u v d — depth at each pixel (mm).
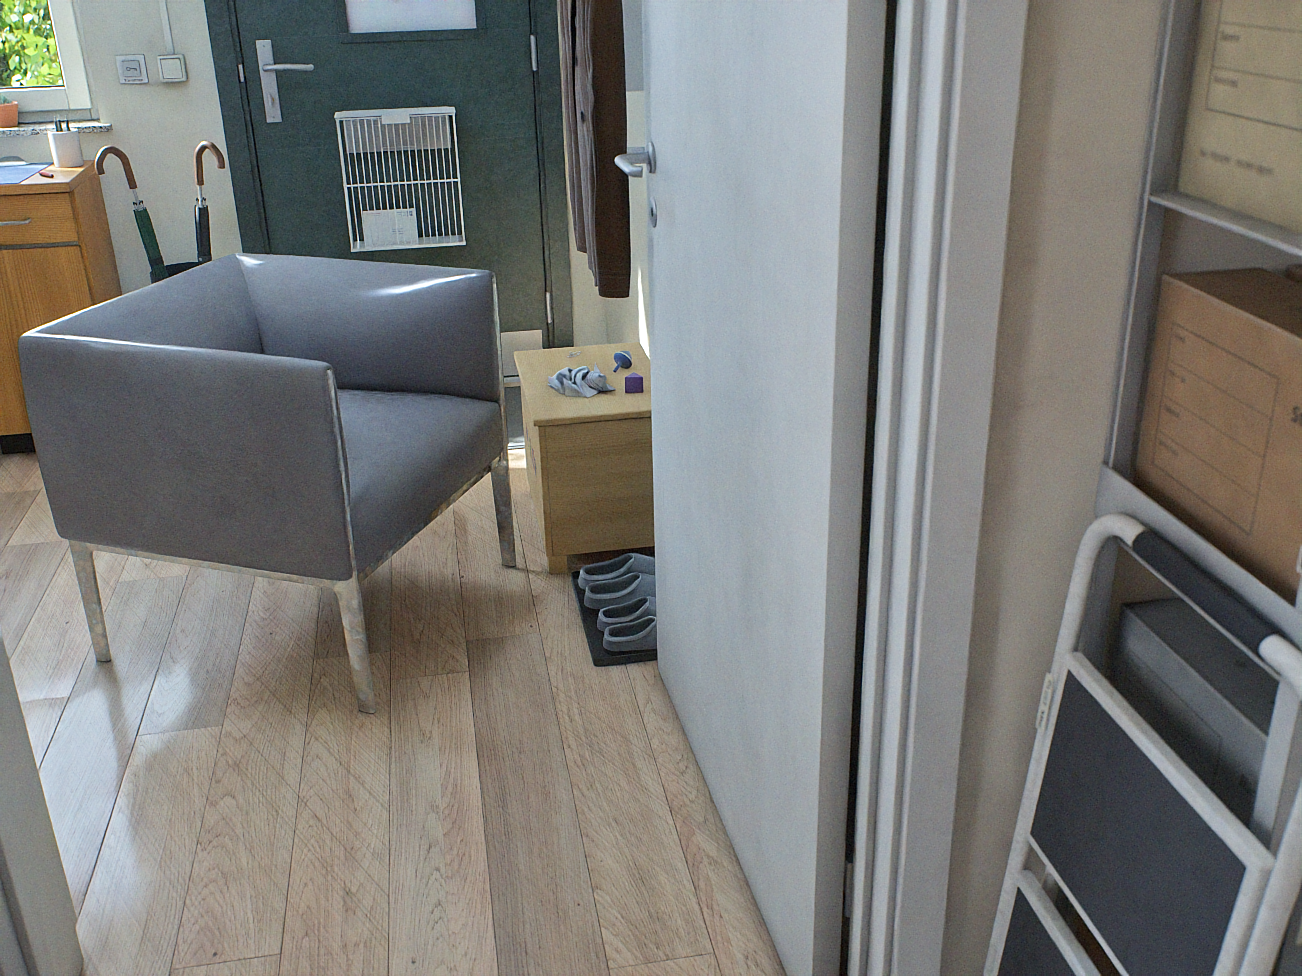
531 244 4182
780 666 1733
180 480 2432
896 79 1263
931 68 1176
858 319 1378
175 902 2057
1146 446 1326
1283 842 1039
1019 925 1477
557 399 2999
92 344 2393
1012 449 1325
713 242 1840
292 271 2909
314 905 2044
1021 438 1321
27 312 3631
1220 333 1180
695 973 1895
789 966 1859
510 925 1994
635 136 3404
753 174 1611
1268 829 1125
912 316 1280
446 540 3240
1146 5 1165
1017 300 1258
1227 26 1136
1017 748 1485
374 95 3914
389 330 2815
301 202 3999
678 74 1936
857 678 1916
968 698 1443
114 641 2816
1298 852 1029
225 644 2795
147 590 3030
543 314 4283
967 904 1568
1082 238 1245
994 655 1425
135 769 2385
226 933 1991
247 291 2930
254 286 2927
